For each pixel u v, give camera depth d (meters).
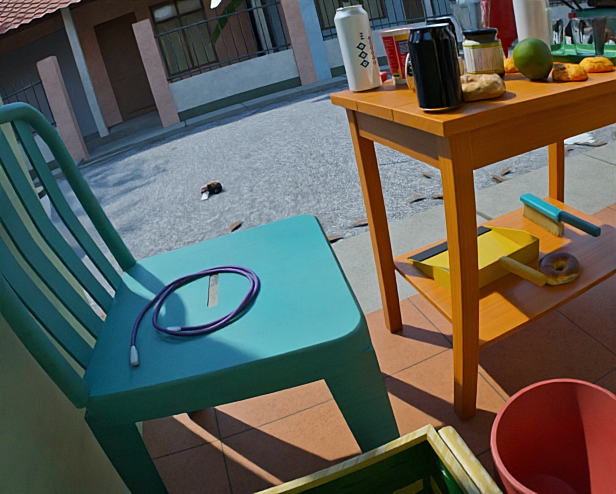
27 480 0.453
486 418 0.799
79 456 0.625
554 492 0.601
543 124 0.588
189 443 0.934
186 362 0.510
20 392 0.533
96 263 0.702
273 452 0.867
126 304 0.675
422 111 0.581
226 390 0.493
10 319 0.421
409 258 1.038
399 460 0.437
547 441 0.607
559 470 0.614
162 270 0.753
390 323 1.099
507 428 0.573
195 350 0.528
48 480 0.500
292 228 0.775
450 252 0.656
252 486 0.797
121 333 0.601
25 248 0.535
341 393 0.518
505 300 0.812
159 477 0.547
